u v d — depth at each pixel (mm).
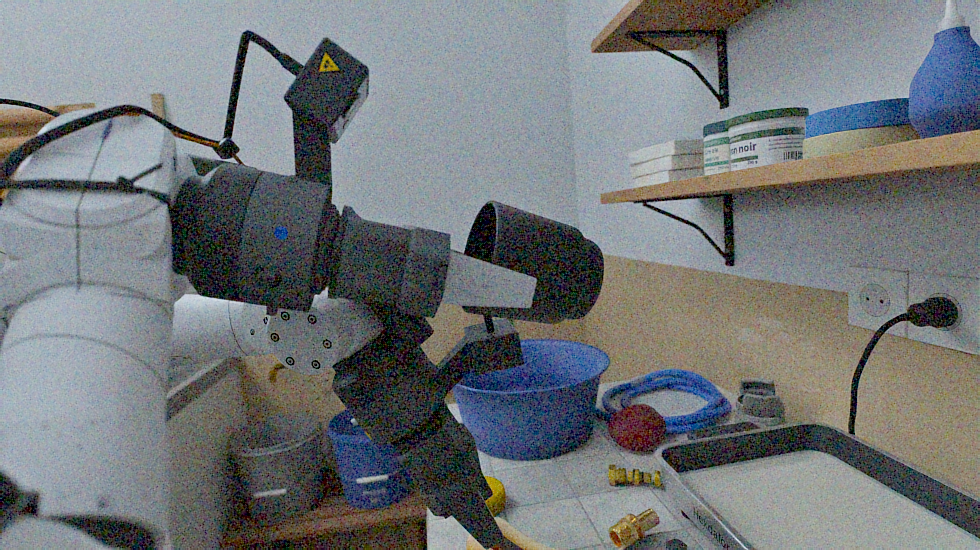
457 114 1686
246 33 285
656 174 833
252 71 1581
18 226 200
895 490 520
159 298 230
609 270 1540
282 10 1574
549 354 963
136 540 161
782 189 762
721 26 837
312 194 292
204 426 1382
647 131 1193
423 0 1631
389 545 1819
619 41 878
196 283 277
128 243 219
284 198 282
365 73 287
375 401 408
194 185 281
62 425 162
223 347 437
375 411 410
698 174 796
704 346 1035
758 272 840
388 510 1453
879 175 422
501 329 446
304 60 1600
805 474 572
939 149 321
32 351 182
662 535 551
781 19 723
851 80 617
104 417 172
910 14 529
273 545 1758
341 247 295
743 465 607
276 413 1710
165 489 184
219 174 278
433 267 283
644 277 1294
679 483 525
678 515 584
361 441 1413
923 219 543
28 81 1490
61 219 205
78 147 238
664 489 642
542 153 1741
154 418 193
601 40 877
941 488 471
